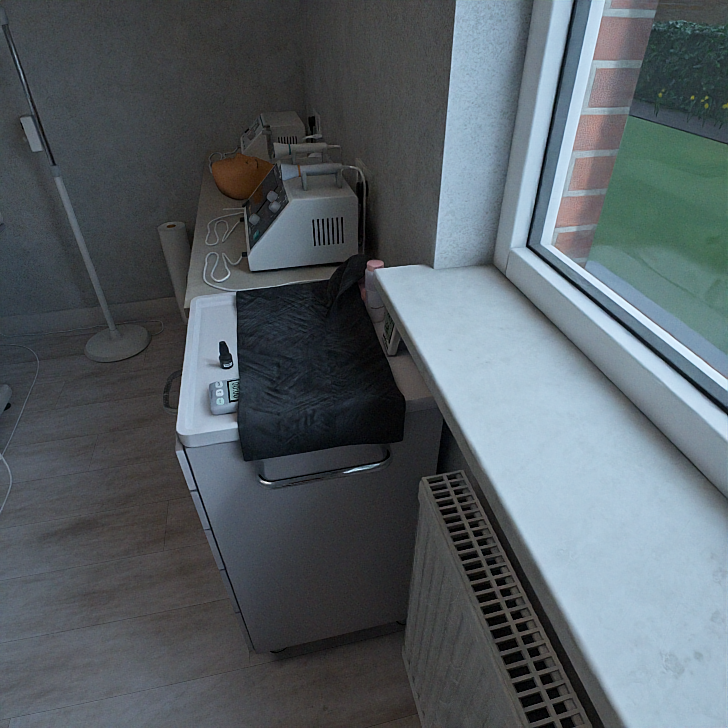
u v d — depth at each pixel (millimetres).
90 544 1448
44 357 2225
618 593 365
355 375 789
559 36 591
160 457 1732
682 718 297
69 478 1653
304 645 1220
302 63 1994
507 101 674
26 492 1603
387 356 843
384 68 916
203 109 2011
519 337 648
